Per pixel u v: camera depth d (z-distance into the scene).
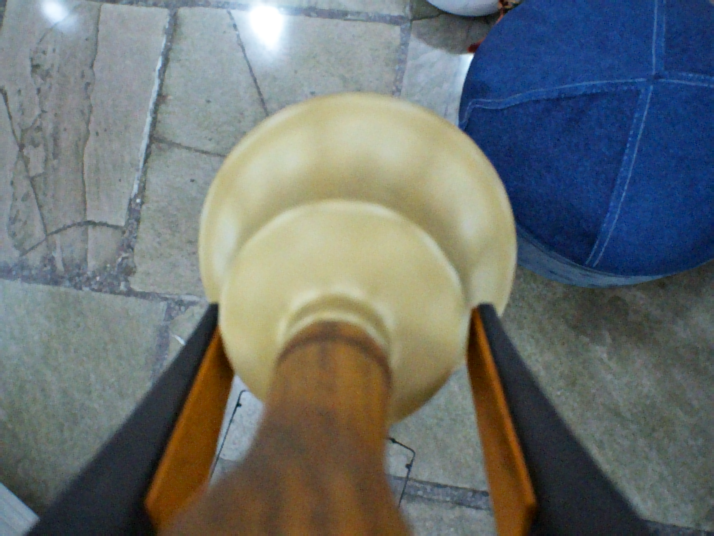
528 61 0.332
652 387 0.400
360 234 0.097
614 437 0.399
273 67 0.458
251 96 0.457
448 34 0.446
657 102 0.296
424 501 0.407
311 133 0.135
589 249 0.329
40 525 0.073
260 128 0.143
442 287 0.099
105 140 0.466
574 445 0.084
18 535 0.404
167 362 0.438
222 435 0.427
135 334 0.444
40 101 0.476
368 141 0.131
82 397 0.442
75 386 0.444
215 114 0.458
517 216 0.348
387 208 0.100
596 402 0.403
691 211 0.307
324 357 0.072
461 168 0.137
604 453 0.398
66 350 0.448
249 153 0.141
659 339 0.403
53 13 0.485
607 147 0.301
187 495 0.092
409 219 0.101
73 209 0.462
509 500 0.086
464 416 0.411
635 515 0.074
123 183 0.460
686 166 0.299
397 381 0.100
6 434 0.445
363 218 0.097
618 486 0.394
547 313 0.413
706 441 0.392
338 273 0.095
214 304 0.120
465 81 0.377
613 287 0.407
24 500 0.437
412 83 0.444
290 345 0.080
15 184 0.470
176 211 0.452
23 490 0.438
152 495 0.078
